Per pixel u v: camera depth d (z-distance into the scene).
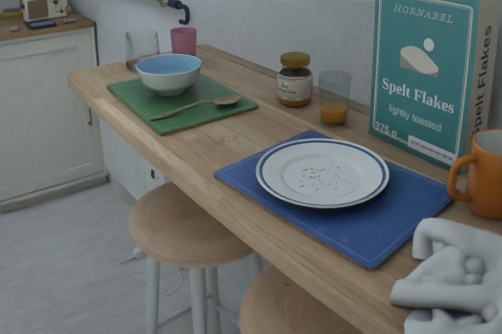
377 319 0.426
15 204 2.012
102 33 2.078
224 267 1.504
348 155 0.724
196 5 1.423
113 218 1.995
